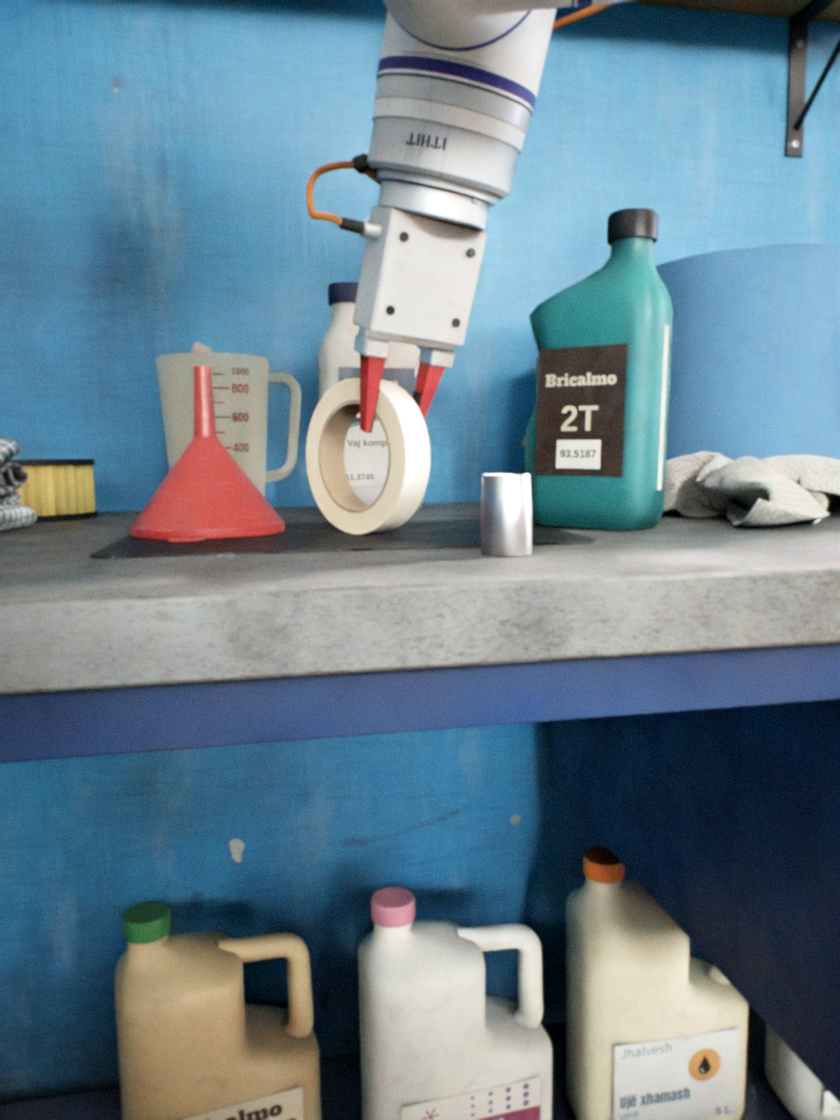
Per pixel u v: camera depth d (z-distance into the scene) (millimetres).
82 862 1011
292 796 1051
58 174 916
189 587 381
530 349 1040
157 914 811
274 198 962
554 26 531
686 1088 907
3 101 898
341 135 967
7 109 899
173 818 1026
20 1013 1019
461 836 1102
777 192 1077
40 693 398
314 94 956
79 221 926
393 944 820
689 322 870
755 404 843
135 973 794
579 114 1017
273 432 993
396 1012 795
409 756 1074
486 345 1029
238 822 1042
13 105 900
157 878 1031
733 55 1044
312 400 997
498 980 1137
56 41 900
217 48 931
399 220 522
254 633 368
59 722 401
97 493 964
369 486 867
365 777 1067
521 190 1014
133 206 934
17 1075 1028
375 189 982
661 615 405
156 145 931
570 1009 943
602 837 881
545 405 652
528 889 1129
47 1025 1027
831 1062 530
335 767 1057
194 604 362
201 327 964
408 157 497
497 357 1034
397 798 1078
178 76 927
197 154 941
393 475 578
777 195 1078
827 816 525
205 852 1039
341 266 985
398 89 491
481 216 531
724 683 467
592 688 452
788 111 1063
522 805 1113
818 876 536
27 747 399
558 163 1019
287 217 967
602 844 1143
